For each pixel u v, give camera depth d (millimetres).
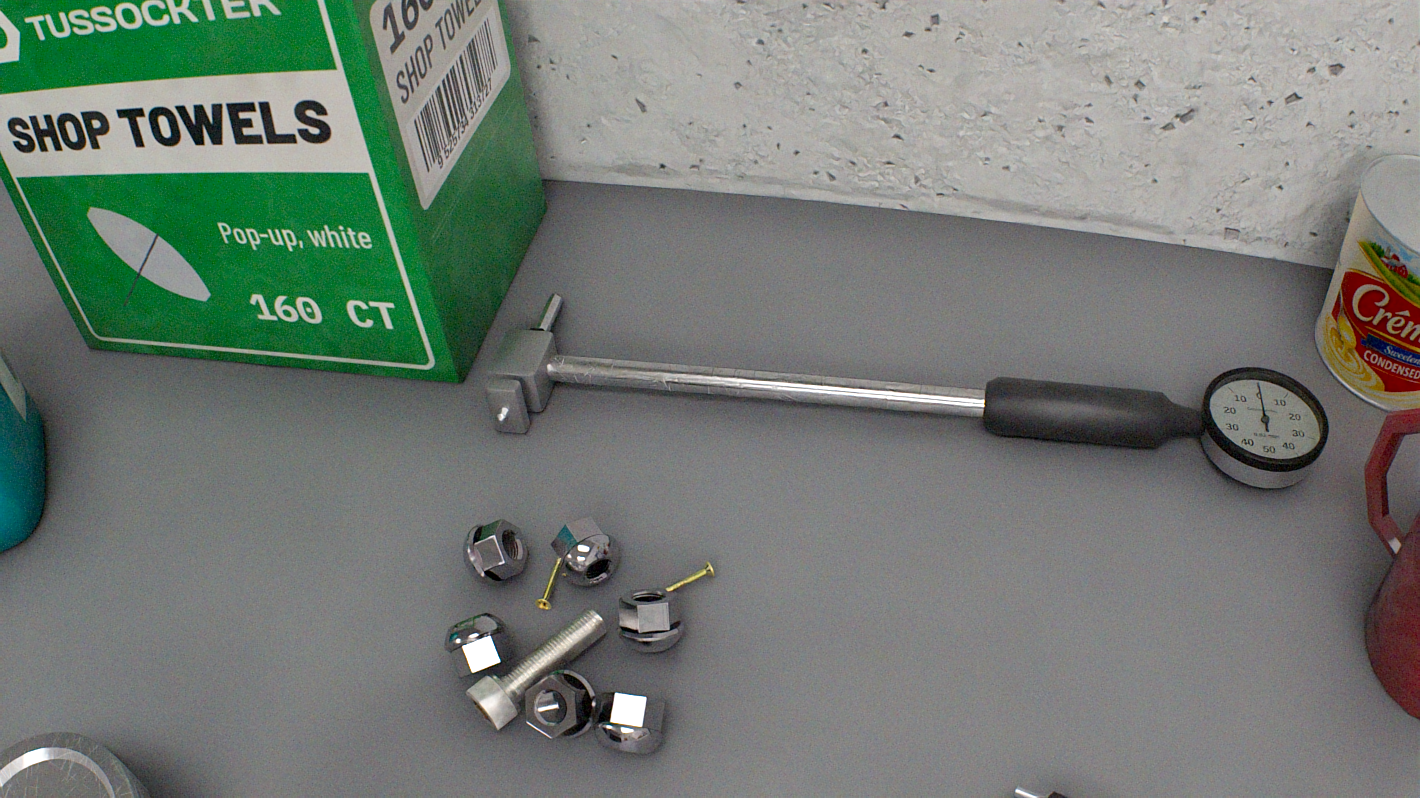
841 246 579
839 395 492
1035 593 436
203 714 428
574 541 444
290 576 471
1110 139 536
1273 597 421
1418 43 443
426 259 483
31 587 477
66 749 361
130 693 436
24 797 351
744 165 606
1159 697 400
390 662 440
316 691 433
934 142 566
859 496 475
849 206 599
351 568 472
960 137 559
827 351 531
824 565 454
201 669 442
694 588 452
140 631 457
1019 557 447
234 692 434
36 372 577
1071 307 537
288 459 516
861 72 547
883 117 563
